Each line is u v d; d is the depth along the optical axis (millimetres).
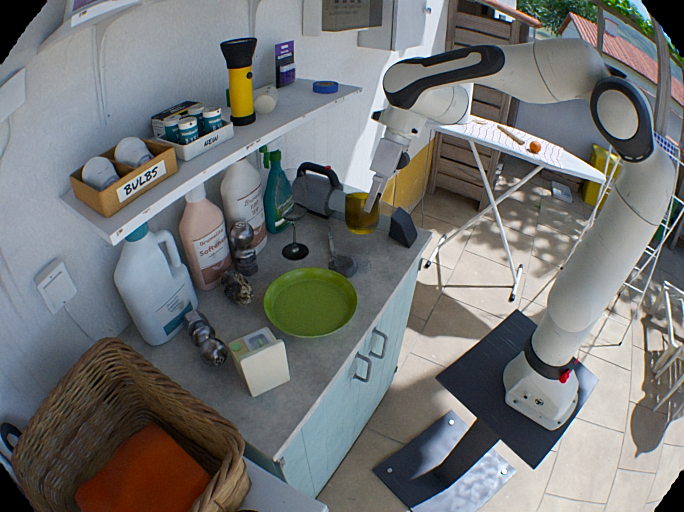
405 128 751
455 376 822
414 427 1497
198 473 495
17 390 471
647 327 1846
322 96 830
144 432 574
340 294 882
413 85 592
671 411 1305
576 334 617
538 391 706
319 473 1055
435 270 2232
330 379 720
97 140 554
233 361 740
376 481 1310
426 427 1495
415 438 1445
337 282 900
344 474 1333
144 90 603
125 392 594
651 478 1000
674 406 1323
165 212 796
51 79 385
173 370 710
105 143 575
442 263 2280
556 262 2322
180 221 851
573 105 2886
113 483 476
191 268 841
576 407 729
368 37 1181
